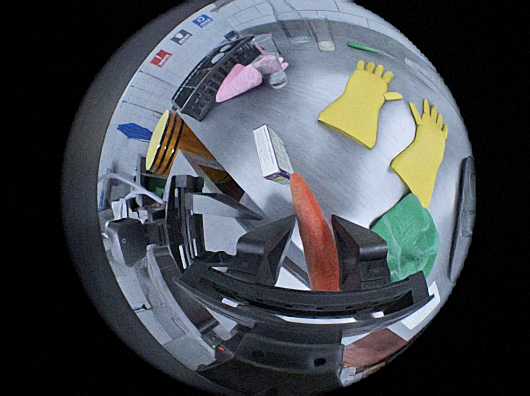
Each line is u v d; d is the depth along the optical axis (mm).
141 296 666
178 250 137
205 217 367
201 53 1101
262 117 274
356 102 167
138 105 996
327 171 206
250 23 254
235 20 226
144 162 1782
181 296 743
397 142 142
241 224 312
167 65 888
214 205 125
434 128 72
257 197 265
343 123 182
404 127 129
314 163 217
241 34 363
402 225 132
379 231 144
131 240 76
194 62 1179
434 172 89
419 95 80
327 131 207
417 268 77
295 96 238
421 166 108
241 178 288
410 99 104
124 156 1319
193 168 427
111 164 1112
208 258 147
